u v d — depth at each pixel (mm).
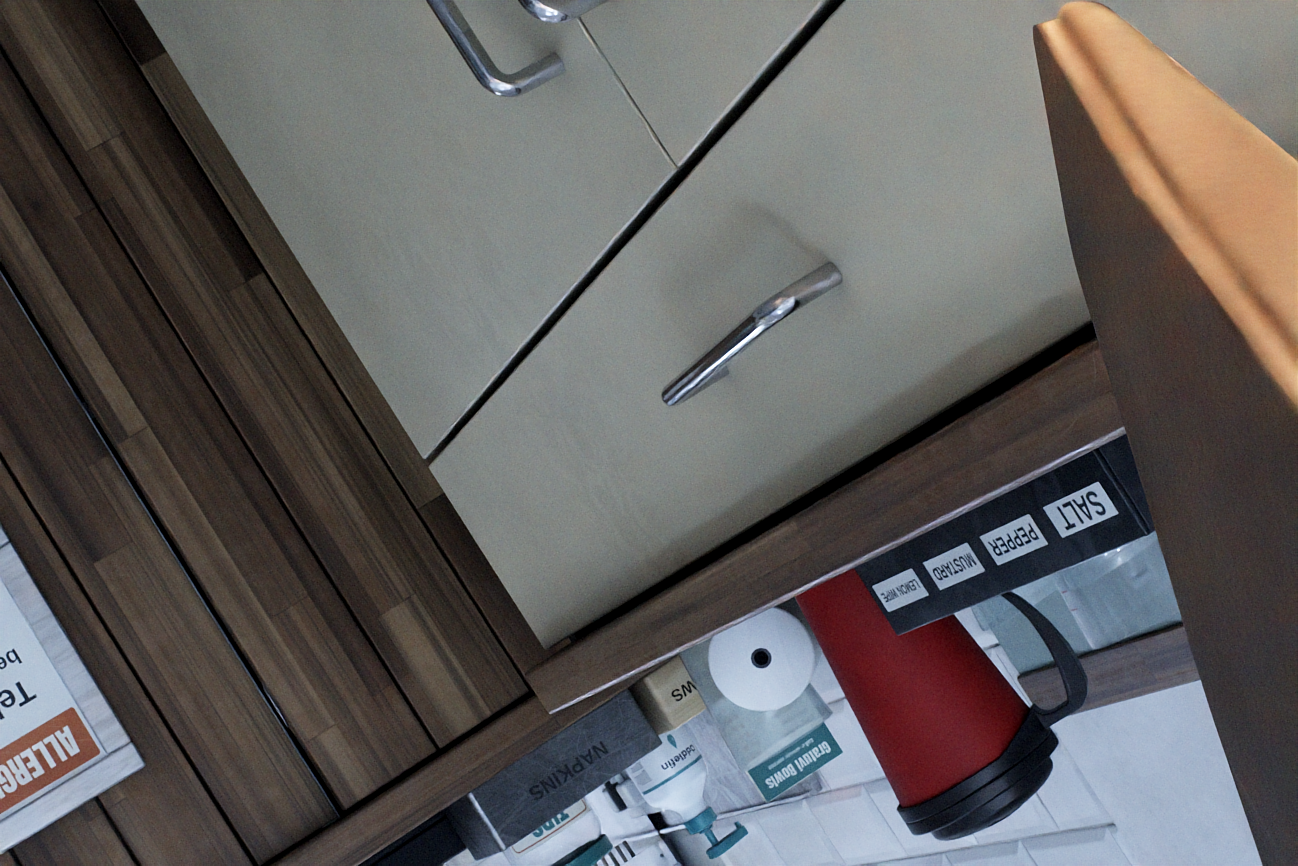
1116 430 871
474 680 2100
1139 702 2067
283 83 1529
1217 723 95
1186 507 89
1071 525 1061
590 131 1172
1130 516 1015
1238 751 92
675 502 1334
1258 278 75
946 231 940
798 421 1145
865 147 958
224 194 2136
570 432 1417
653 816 3410
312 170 1571
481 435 1561
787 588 1208
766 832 3080
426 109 1341
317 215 1613
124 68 2136
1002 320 939
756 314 1030
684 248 1151
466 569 2121
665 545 1382
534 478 1516
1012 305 927
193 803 2031
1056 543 1081
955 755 1338
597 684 1560
